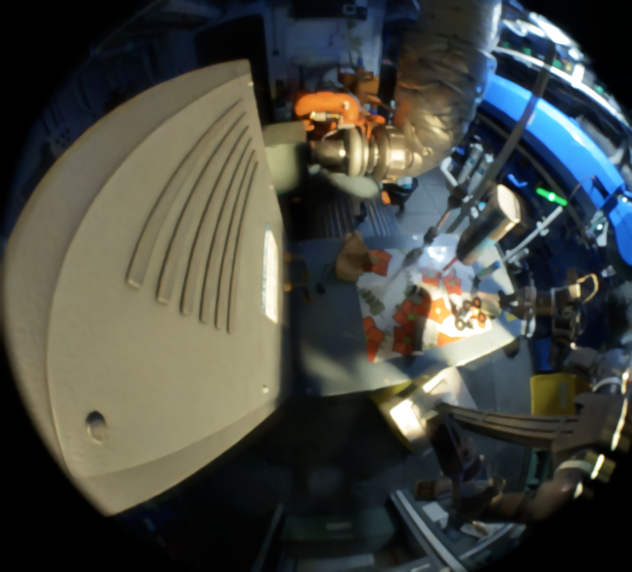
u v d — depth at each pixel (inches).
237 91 4.29
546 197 30.22
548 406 24.68
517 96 20.20
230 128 4.45
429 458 31.19
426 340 15.41
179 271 2.72
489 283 18.06
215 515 16.88
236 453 31.69
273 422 37.23
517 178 39.79
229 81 3.55
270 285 9.41
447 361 14.47
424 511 15.87
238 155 5.42
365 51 47.34
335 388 13.72
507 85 21.35
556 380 25.66
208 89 2.78
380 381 13.96
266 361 7.15
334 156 30.80
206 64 69.19
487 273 16.32
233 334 4.67
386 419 33.97
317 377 14.10
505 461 23.69
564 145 13.97
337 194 36.12
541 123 17.83
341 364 14.62
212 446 2.35
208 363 3.18
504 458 24.60
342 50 47.21
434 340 15.39
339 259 17.61
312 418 38.29
